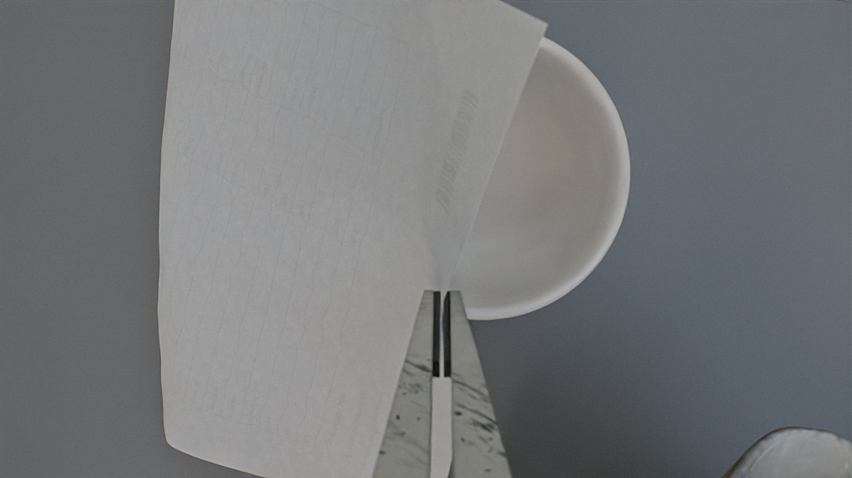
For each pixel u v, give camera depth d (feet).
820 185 1.006
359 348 0.795
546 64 0.790
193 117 0.842
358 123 0.713
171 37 0.976
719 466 0.994
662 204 0.997
